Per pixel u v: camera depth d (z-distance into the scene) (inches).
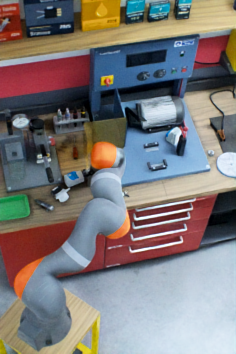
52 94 133.48
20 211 122.81
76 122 131.96
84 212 100.30
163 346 145.43
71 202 124.67
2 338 112.71
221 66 139.30
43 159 121.58
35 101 134.07
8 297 150.13
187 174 129.30
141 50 120.96
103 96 136.77
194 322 149.04
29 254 135.69
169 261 157.57
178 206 133.57
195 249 155.46
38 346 110.62
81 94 135.79
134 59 122.40
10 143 122.03
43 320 103.33
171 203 128.64
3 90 128.73
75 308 116.54
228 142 134.84
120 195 105.93
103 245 140.82
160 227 140.09
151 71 126.94
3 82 126.72
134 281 154.08
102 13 109.08
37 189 125.95
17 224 121.32
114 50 119.14
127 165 128.88
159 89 138.98
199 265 157.38
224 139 134.16
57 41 109.90
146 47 120.59
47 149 125.76
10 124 119.31
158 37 112.21
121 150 113.77
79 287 152.47
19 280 101.87
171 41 120.86
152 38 112.04
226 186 128.67
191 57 126.27
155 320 148.82
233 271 156.95
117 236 102.59
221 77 141.66
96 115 135.38
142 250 144.31
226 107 140.42
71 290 151.94
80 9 115.31
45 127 134.71
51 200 124.69
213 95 142.19
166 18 113.98
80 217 100.73
